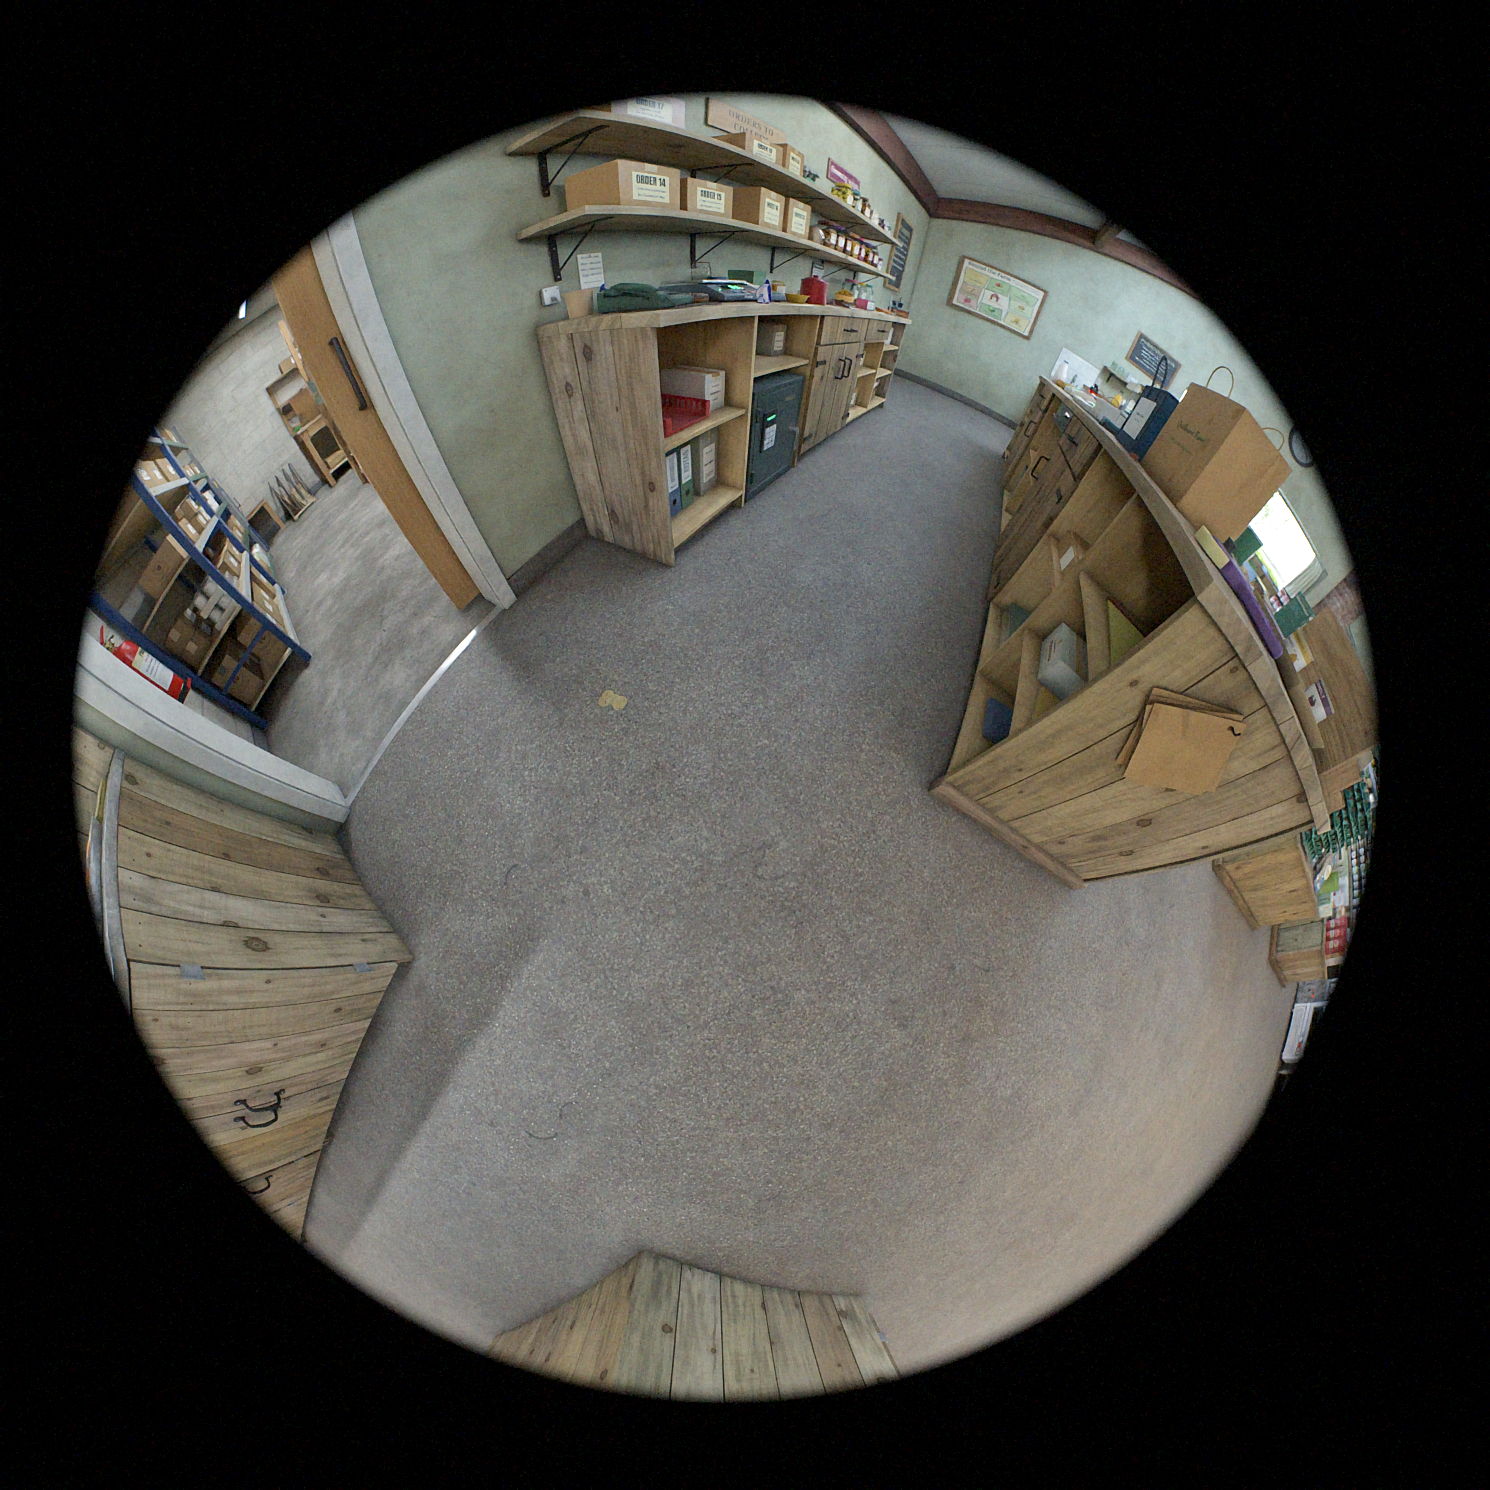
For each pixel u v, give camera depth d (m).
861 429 1.991
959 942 0.857
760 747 1.060
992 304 1.529
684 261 0.646
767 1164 0.612
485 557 1.016
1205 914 0.779
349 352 0.264
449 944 0.808
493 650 1.169
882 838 0.970
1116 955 0.787
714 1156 0.623
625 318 0.506
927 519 1.556
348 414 0.409
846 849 0.958
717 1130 0.660
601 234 0.390
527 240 0.290
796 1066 0.738
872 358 1.613
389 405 0.431
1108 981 0.753
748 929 0.878
